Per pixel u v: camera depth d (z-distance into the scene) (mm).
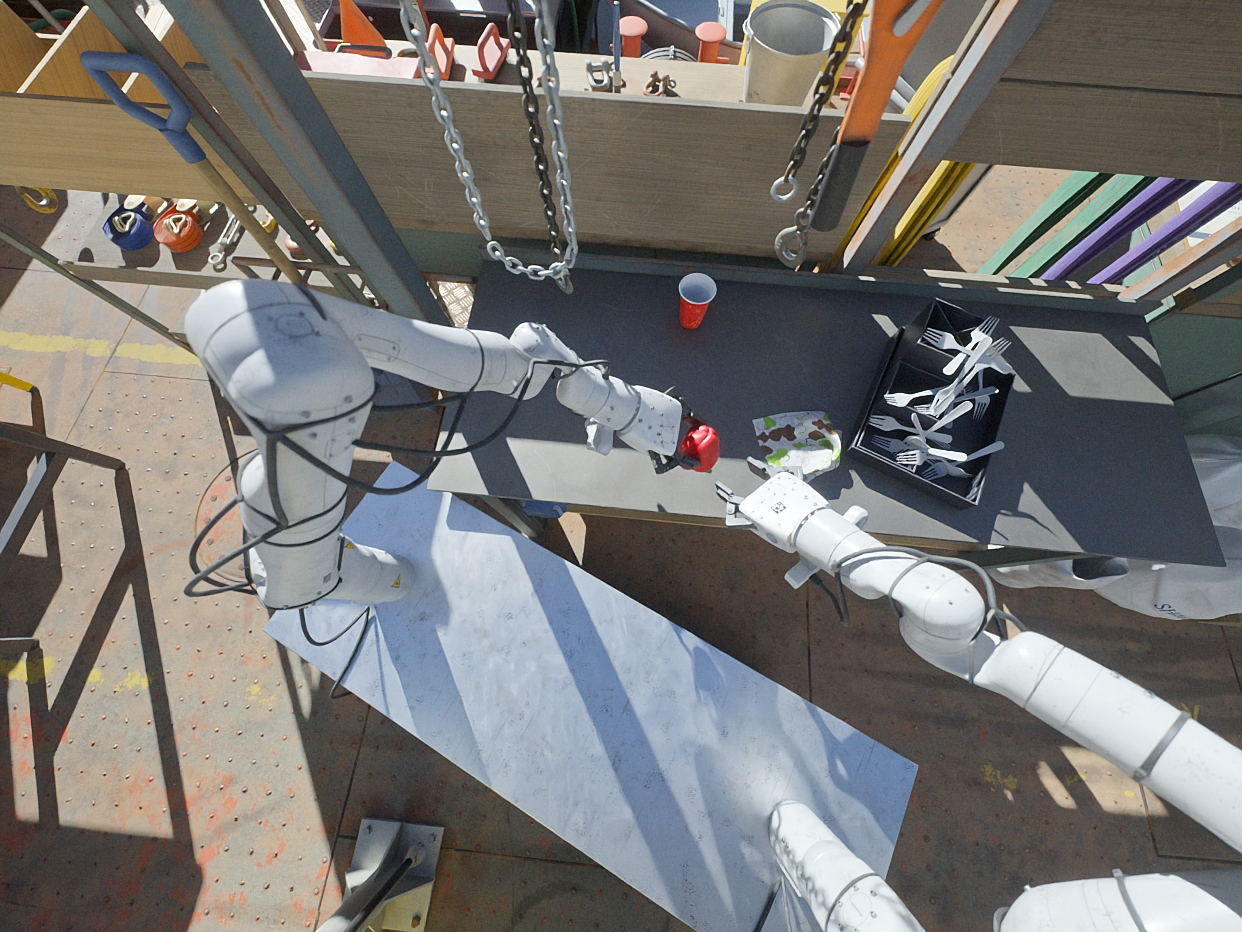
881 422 943
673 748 808
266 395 294
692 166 894
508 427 957
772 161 868
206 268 1455
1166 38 682
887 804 783
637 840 764
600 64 1233
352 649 857
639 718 823
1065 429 964
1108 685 378
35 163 1047
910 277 1176
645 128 833
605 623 875
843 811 779
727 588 1646
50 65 1016
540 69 1267
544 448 943
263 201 1082
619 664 852
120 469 1773
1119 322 1053
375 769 1456
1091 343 1034
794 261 655
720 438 952
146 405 1867
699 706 830
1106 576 1334
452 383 477
